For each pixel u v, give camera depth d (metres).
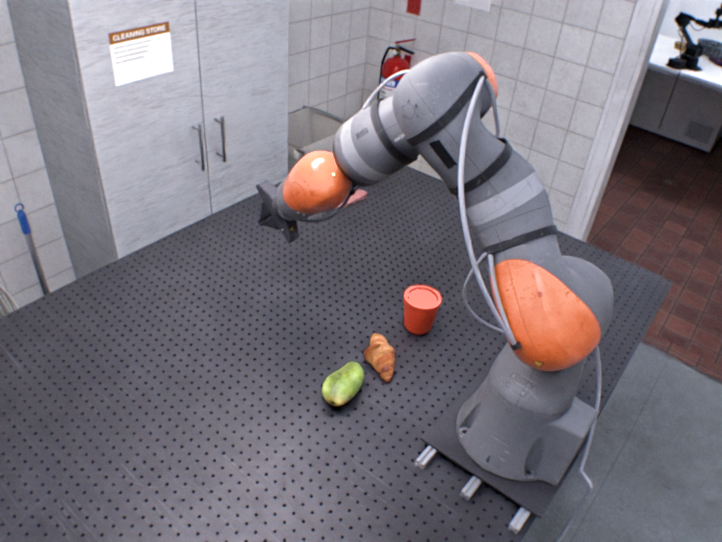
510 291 0.910
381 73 2.904
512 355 1.077
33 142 1.870
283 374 1.330
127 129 1.659
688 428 2.344
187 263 1.645
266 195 1.363
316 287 1.596
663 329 2.862
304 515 1.050
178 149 1.843
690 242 3.577
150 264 1.624
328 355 1.390
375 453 1.174
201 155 1.879
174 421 1.198
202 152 1.874
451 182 0.927
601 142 2.456
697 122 4.711
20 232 1.976
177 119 1.786
